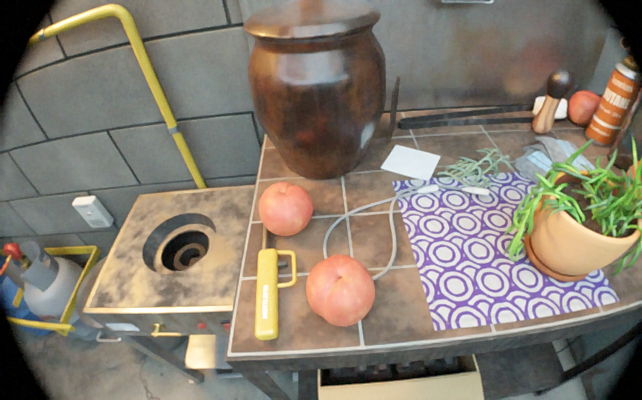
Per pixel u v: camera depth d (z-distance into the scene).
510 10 0.552
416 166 0.567
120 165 0.809
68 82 0.618
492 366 0.850
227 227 0.702
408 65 0.639
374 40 0.425
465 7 0.551
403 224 0.474
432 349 0.353
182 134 0.750
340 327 0.367
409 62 0.634
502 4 0.544
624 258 0.312
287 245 0.459
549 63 0.633
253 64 0.426
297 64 0.385
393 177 0.552
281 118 0.435
